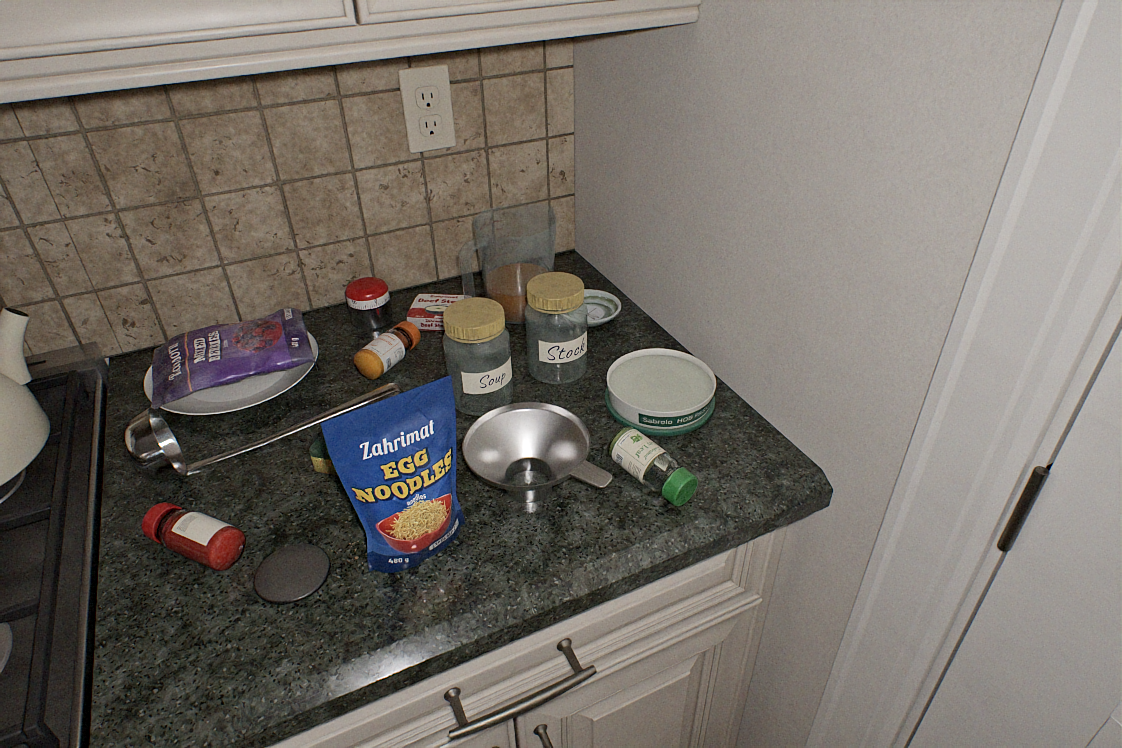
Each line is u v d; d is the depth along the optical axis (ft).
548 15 2.388
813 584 2.956
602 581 2.342
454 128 3.513
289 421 2.973
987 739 2.308
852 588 2.733
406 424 2.132
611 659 2.810
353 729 2.310
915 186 2.004
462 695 2.480
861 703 2.767
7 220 2.907
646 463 2.555
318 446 2.685
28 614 2.126
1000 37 1.686
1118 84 1.438
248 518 2.540
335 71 3.157
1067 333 1.681
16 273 3.018
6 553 2.461
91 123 2.859
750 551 2.830
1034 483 1.873
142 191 3.064
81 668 2.049
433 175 3.593
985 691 2.261
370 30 2.175
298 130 3.210
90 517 2.519
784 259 2.580
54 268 3.069
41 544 2.491
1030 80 1.651
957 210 1.907
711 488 2.627
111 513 2.569
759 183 2.592
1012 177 1.665
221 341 3.164
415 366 3.279
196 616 2.215
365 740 2.425
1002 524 2.044
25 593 2.325
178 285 3.329
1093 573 1.828
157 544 2.450
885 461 2.395
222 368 3.002
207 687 2.025
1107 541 1.772
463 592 2.273
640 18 2.546
